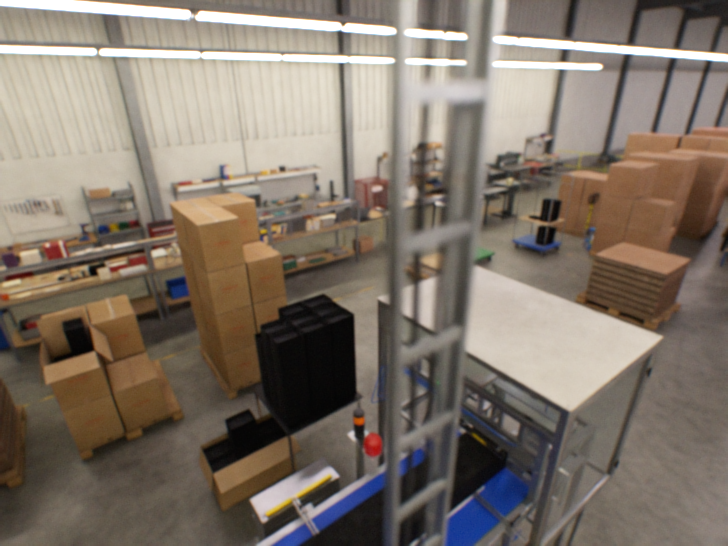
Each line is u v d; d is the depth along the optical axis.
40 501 3.741
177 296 6.930
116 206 8.365
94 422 4.080
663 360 5.476
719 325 6.243
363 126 11.201
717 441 4.216
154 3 3.279
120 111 7.879
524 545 3.295
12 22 6.624
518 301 2.657
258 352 3.604
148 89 8.014
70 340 3.970
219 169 9.325
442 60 9.954
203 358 5.690
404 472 2.387
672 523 3.436
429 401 0.989
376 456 2.348
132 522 3.539
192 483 3.883
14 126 7.055
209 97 8.707
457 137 0.782
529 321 2.426
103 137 7.848
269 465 3.525
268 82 9.352
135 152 8.242
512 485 2.294
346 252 8.704
